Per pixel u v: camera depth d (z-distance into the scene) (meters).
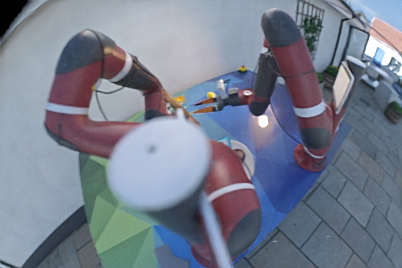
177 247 0.610
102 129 0.236
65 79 0.144
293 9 1.290
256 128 0.990
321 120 0.426
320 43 2.238
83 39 0.128
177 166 0.097
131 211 0.700
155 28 0.818
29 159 0.629
